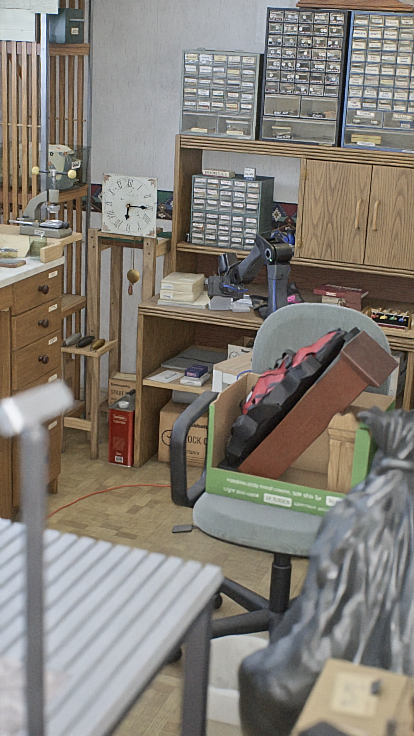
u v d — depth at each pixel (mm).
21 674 1464
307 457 3115
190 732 1843
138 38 4501
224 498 2918
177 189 4307
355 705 1593
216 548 3701
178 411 4359
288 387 2777
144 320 4161
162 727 2735
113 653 1526
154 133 4592
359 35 3928
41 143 4014
